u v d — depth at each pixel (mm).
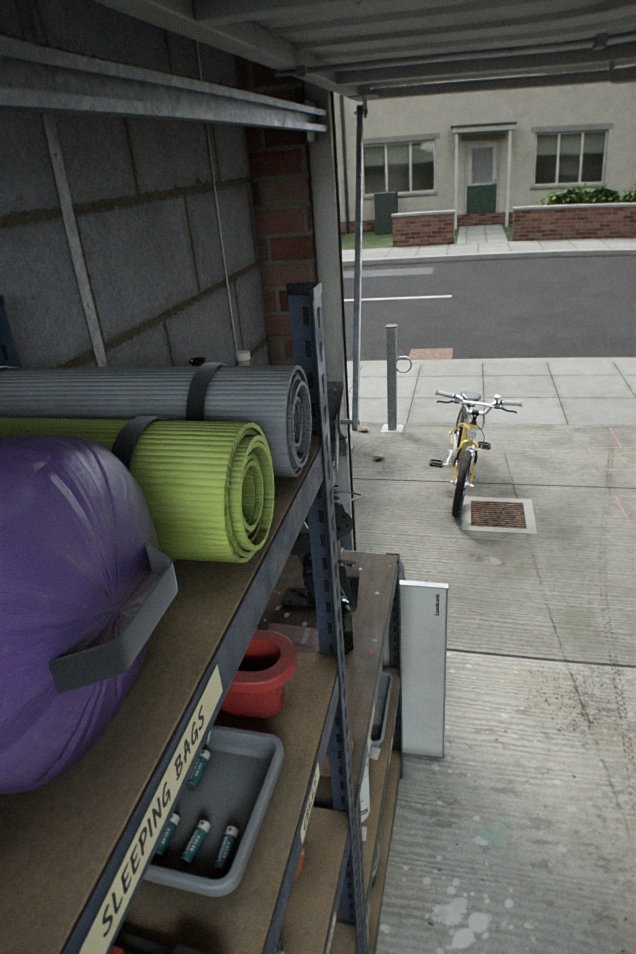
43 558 298
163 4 658
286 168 1771
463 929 1713
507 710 2402
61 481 322
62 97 604
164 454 480
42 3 899
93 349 1069
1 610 278
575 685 2483
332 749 1042
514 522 3580
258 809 694
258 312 1908
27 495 301
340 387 2060
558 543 3367
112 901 310
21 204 881
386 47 1264
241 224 1742
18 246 881
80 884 299
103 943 302
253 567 529
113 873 312
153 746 372
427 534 3544
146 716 394
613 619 2803
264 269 1915
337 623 877
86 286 1041
